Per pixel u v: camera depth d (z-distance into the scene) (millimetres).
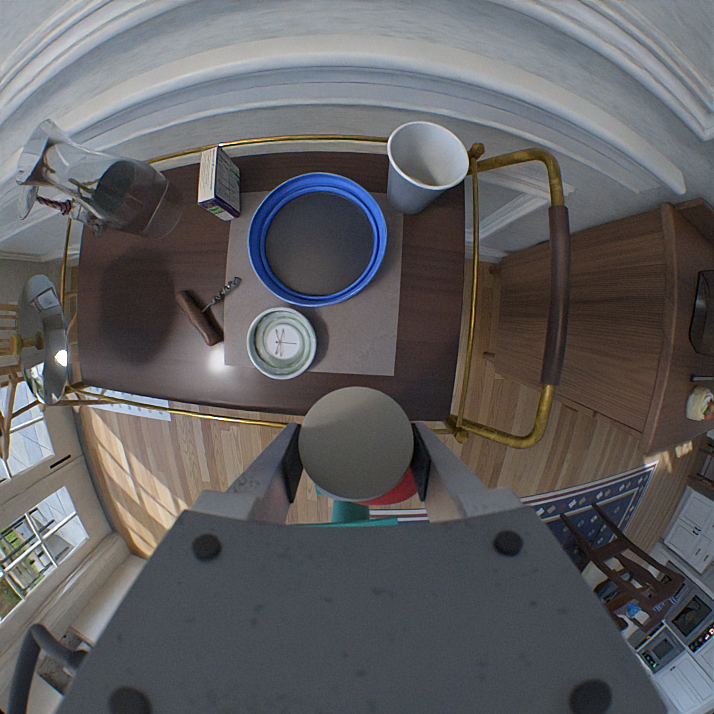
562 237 240
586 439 1294
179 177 318
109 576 1080
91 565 956
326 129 347
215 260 343
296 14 126
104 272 335
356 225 336
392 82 223
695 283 260
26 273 722
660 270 303
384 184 333
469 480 79
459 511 62
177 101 214
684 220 241
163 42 117
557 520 1388
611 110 159
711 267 255
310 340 347
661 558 1456
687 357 283
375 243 334
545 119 224
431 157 272
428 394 379
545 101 174
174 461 1246
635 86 103
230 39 144
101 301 343
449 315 363
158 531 1338
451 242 347
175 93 187
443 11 114
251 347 341
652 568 1517
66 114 144
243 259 343
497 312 1162
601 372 481
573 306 586
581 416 1266
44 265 841
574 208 463
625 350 409
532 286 778
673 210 239
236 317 355
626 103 134
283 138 283
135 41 98
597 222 487
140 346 358
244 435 1225
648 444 310
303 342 353
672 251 258
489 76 168
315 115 309
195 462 1247
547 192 406
